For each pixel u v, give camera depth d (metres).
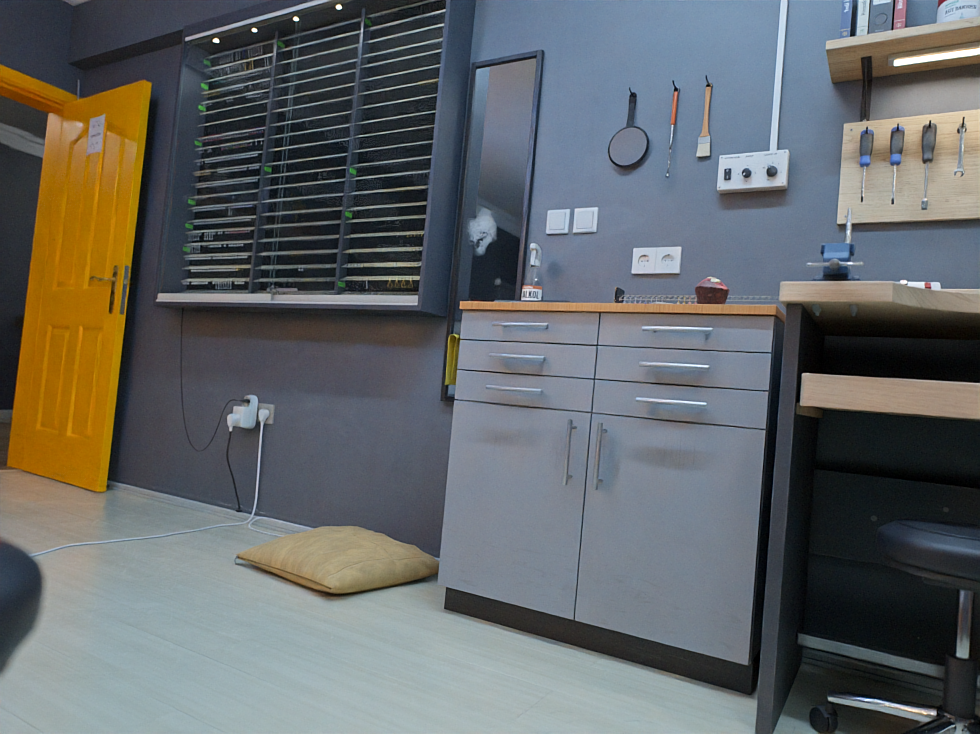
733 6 2.113
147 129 3.583
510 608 1.930
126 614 1.761
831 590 1.856
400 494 2.591
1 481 3.406
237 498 2.992
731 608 1.594
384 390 2.669
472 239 2.507
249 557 2.265
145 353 3.439
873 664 1.792
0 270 6.625
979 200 1.747
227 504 3.057
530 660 1.699
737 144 2.074
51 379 3.663
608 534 1.755
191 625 1.726
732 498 1.612
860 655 1.619
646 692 1.570
